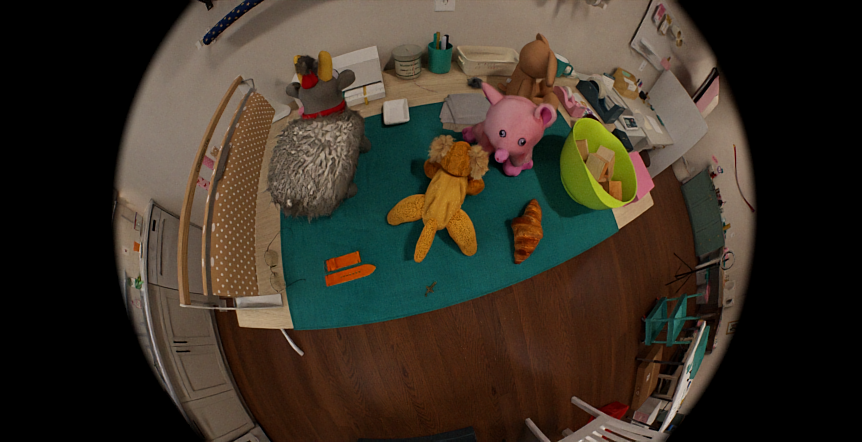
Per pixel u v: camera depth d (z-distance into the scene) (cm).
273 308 35.8
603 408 65.8
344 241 42.1
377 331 100.0
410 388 88.6
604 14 31.5
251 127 38.0
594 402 73.3
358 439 67.5
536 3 38.4
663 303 88.0
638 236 120.6
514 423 76.7
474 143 50.9
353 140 33.3
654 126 67.6
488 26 51.3
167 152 25.8
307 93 26.6
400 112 52.8
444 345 98.6
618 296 104.7
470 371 93.1
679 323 54.6
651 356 71.9
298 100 49.0
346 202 44.9
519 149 33.1
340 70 45.9
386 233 42.9
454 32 53.1
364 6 35.6
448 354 96.8
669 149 76.5
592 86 56.2
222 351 73.1
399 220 39.3
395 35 50.0
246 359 79.3
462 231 36.6
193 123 32.1
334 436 66.7
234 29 16.6
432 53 53.1
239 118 33.8
